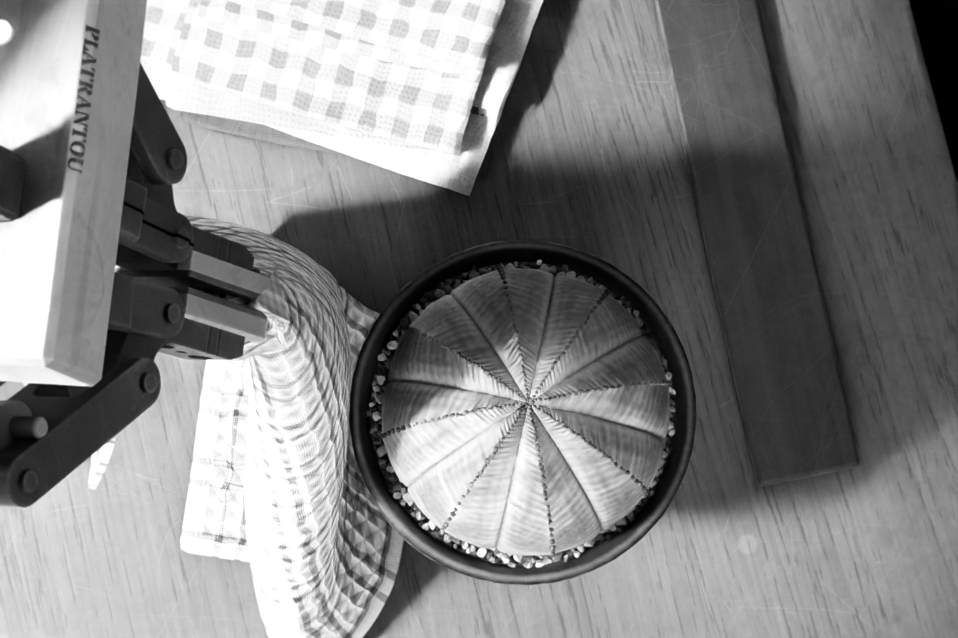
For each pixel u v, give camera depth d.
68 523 0.841
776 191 0.849
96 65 0.446
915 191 0.855
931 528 0.841
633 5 0.863
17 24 0.447
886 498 0.842
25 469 0.546
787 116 0.858
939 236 0.853
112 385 0.573
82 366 0.447
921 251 0.852
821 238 0.853
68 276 0.439
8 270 0.438
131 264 0.601
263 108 0.851
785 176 0.850
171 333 0.592
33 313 0.435
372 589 0.828
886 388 0.847
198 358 0.625
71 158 0.439
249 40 0.847
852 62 0.861
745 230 0.847
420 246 0.853
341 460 0.751
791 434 0.839
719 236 0.847
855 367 0.848
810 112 0.858
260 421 0.700
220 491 0.838
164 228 0.590
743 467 0.843
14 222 0.439
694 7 0.857
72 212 0.439
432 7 0.844
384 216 0.854
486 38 0.835
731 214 0.848
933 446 0.844
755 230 0.847
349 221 0.854
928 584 0.839
